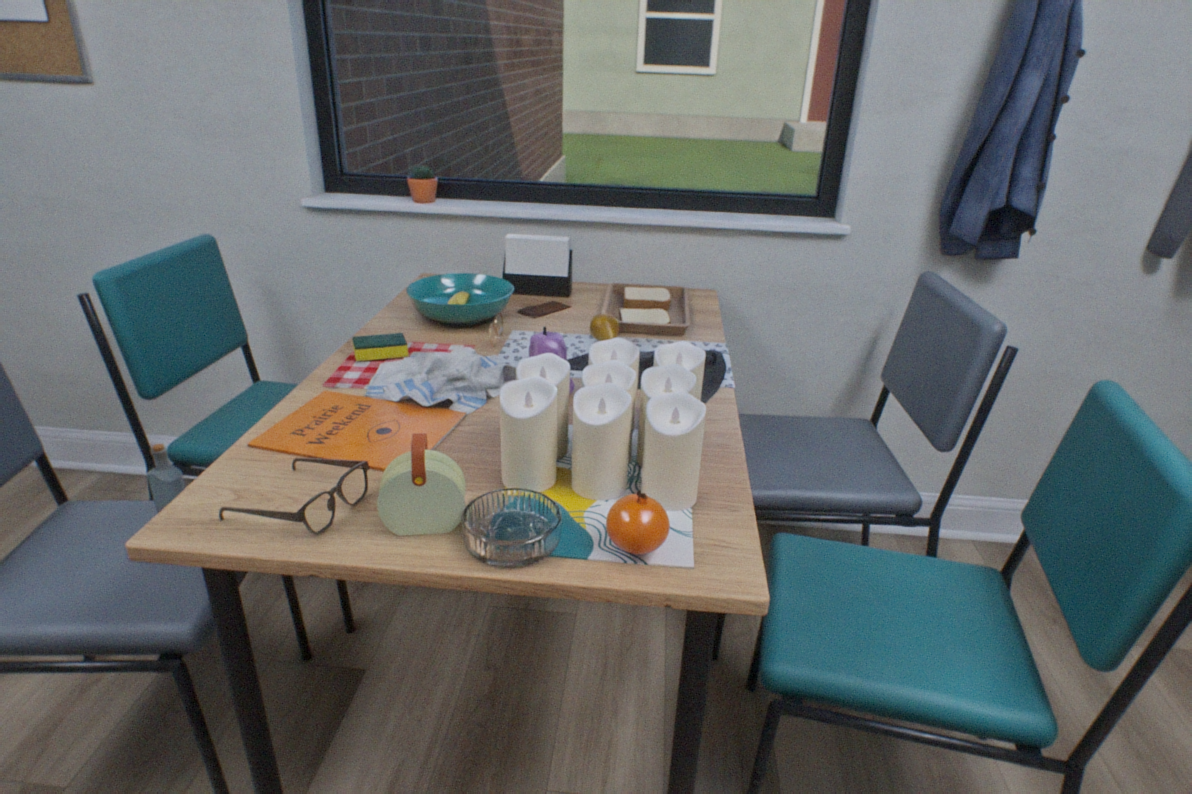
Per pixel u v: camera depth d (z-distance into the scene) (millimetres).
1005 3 1716
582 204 2075
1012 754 1092
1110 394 1187
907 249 1968
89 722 1589
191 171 2052
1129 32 1718
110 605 1251
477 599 1976
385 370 1450
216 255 1910
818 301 2048
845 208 1938
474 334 1656
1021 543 1419
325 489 1079
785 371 2143
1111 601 1018
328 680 1713
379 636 1843
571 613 1940
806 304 2054
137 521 1465
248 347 2076
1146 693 1757
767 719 1176
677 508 1050
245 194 2066
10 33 1930
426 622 1892
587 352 1580
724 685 1738
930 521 1630
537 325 1721
